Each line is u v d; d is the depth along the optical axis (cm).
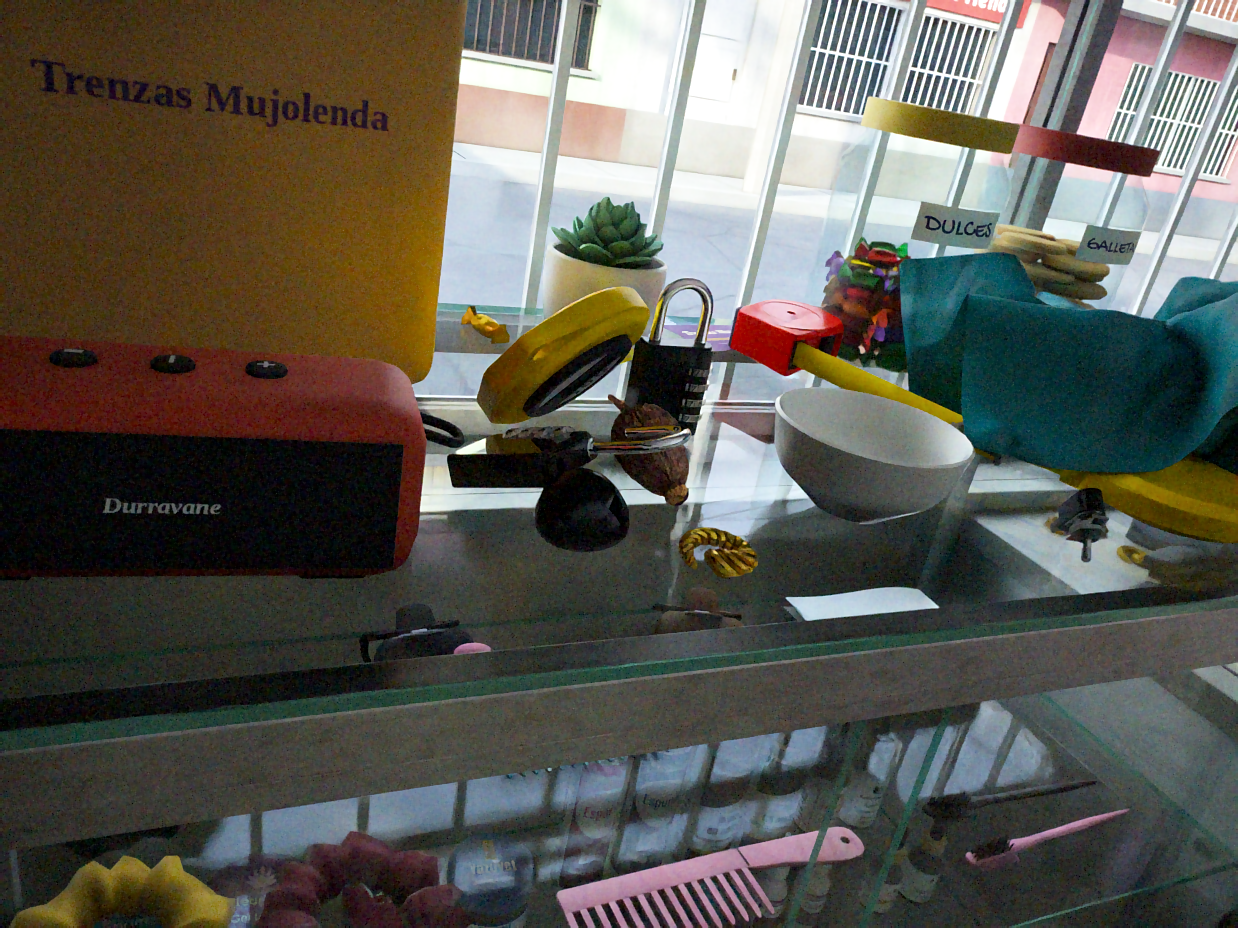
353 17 44.6
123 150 42.6
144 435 29.6
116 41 40.7
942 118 64.0
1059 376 55.8
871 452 52.0
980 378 57.5
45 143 41.3
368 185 48.3
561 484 39.2
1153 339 55.1
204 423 30.3
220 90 43.2
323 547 33.0
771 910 59.7
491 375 44.8
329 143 46.5
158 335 46.9
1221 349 52.6
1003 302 57.2
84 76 40.8
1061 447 54.6
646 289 62.2
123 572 31.7
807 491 47.1
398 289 51.3
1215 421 50.4
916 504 44.9
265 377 32.7
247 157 45.0
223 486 31.0
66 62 40.3
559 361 44.9
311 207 47.4
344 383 33.5
